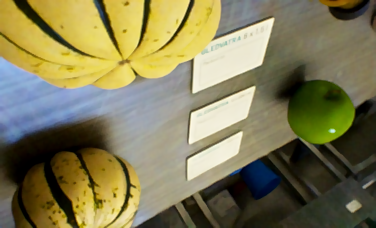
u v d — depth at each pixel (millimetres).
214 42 283
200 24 150
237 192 2458
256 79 369
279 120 484
